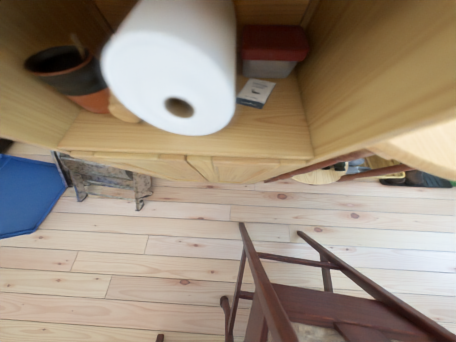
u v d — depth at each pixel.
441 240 0.680
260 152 0.221
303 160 0.237
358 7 0.162
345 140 0.166
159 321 0.567
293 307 0.262
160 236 0.695
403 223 0.713
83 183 0.760
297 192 0.787
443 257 0.652
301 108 0.259
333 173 0.573
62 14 0.224
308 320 0.247
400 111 0.115
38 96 0.203
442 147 0.184
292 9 0.257
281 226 0.711
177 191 0.789
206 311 0.578
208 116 0.175
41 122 0.208
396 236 0.689
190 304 0.590
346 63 0.173
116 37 0.091
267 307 0.243
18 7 0.178
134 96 0.142
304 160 0.237
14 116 0.182
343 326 0.238
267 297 0.260
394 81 0.121
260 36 0.255
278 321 0.213
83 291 0.608
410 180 0.765
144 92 0.136
